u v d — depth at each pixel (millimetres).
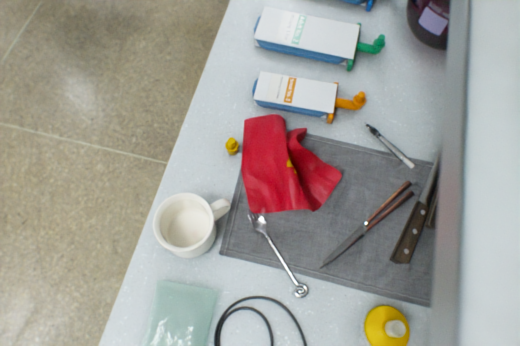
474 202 244
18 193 1615
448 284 226
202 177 680
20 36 1957
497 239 234
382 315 533
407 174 685
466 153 258
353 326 583
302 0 855
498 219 239
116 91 1826
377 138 715
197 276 611
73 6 2043
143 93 1823
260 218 645
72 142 1714
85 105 1793
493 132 264
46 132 1734
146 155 1691
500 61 289
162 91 1828
